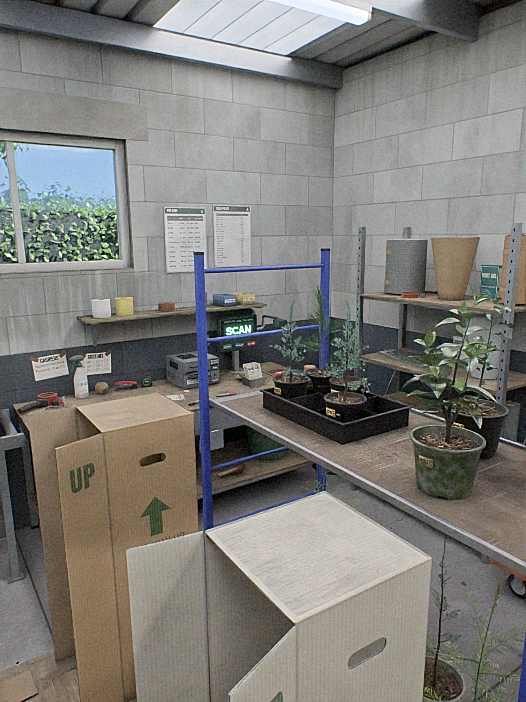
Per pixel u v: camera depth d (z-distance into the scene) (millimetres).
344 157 4104
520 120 2926
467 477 1205
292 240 4130
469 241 2961
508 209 3050
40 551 3114
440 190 3416
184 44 3309
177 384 3541
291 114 3923
